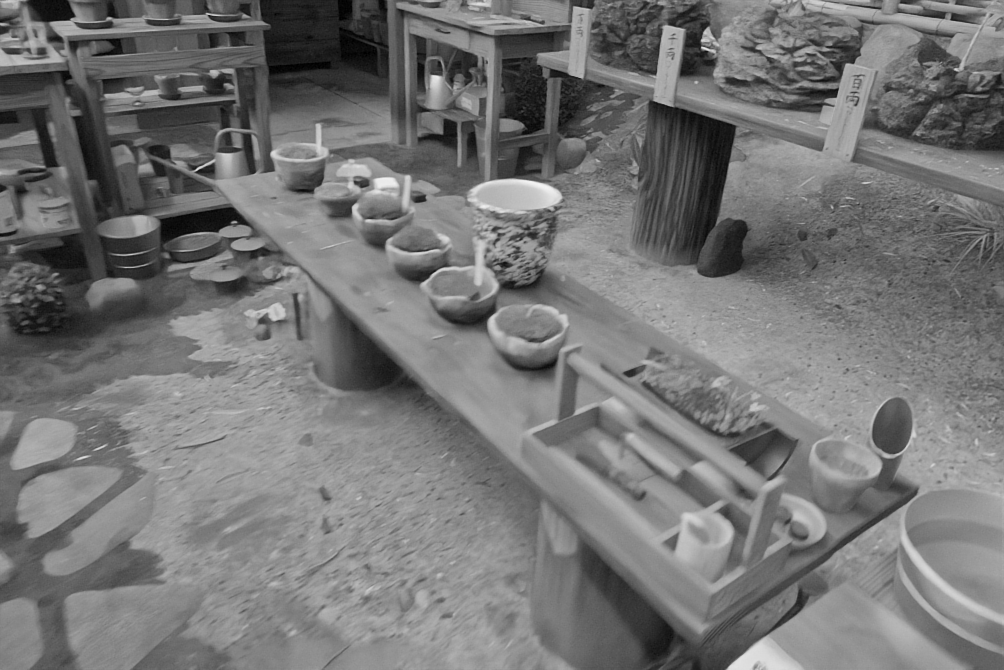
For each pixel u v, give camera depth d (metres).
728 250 2.891
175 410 2.056
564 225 3.319
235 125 4.410
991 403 2.261
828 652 0.888
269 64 5.534
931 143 2.077
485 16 3.574
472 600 1.552
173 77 3.067
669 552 0.938
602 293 2.763
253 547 1.649
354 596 1.550
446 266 1.738
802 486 1.132
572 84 4.171
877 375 2.357
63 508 1.722
